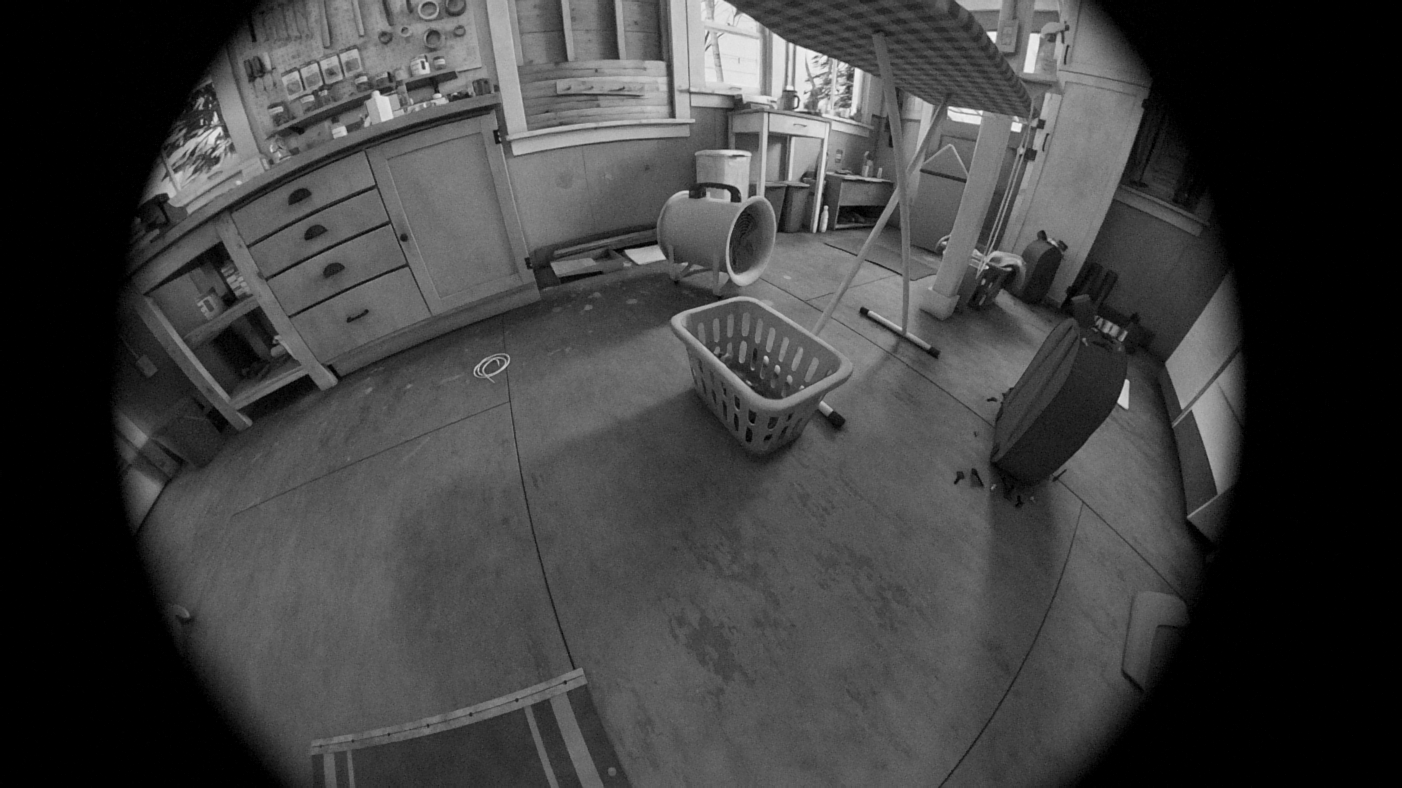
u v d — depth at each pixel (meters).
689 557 0.538
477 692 0.339
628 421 0.807
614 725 0.325
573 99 1.299
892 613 0.415
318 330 0.866
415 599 0.444
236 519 0.479
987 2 0.895
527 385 0.937
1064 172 0.989
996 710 0.244
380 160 0.710
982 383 0.840
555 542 0.562
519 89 1.135
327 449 0.730
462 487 0.654
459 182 0.910
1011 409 0.619
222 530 0.437
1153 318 0.884
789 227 2.146
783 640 0.413
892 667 0.348
